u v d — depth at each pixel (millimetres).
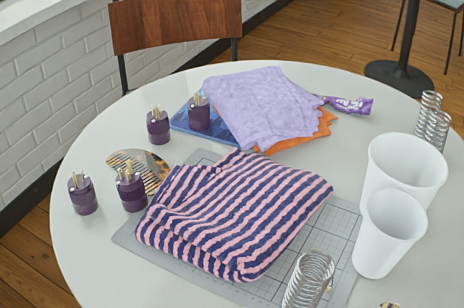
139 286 501
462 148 699
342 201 601
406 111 786
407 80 2325
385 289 488
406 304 469
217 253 491
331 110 783
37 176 1601
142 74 2000
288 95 730
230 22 1344
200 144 708
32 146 1528
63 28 1468
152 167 655
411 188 483
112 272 515
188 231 506
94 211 592
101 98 1807
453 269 501
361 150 694
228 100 712
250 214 542
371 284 496
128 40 1282
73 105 1673
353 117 767
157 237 528
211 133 723
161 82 863
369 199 472
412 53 2682
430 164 555
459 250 525
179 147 702
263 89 740
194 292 495
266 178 595
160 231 534
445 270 502
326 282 413
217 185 594
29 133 1498
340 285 494
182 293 494
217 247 492
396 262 476
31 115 1475
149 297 489
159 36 1320
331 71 899
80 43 1575
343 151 692
